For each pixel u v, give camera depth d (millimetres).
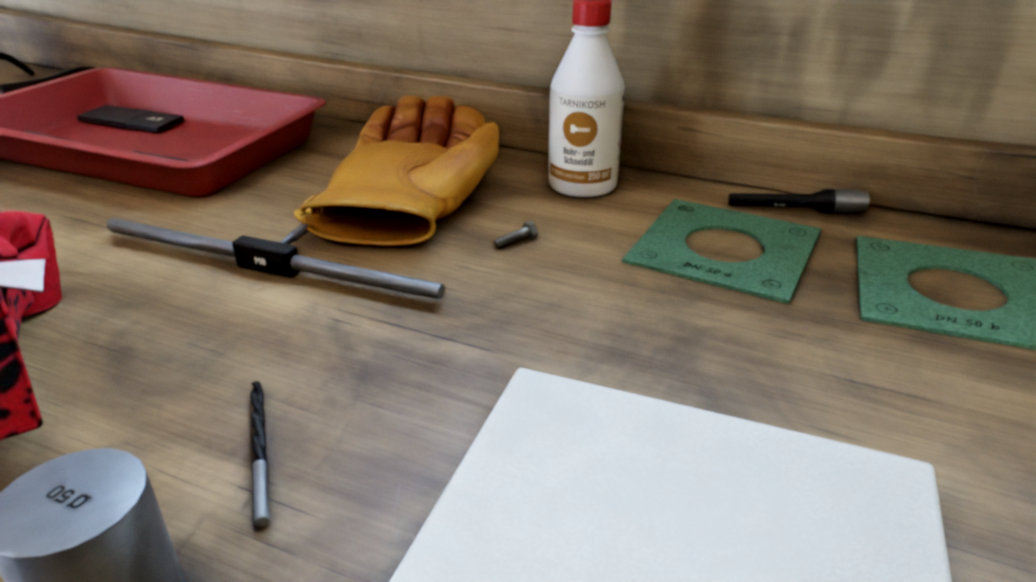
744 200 620
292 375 441
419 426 403
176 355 458
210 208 633
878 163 613
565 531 306
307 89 822
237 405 418
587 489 325
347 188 576
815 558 295
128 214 622
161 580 289
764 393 426
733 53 647
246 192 660
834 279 532
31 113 770
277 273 535
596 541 301
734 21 634
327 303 507
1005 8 558
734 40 642
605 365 448
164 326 484
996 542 341
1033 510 357
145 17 911
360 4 777
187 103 813
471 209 631
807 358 454
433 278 535
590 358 454
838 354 457
